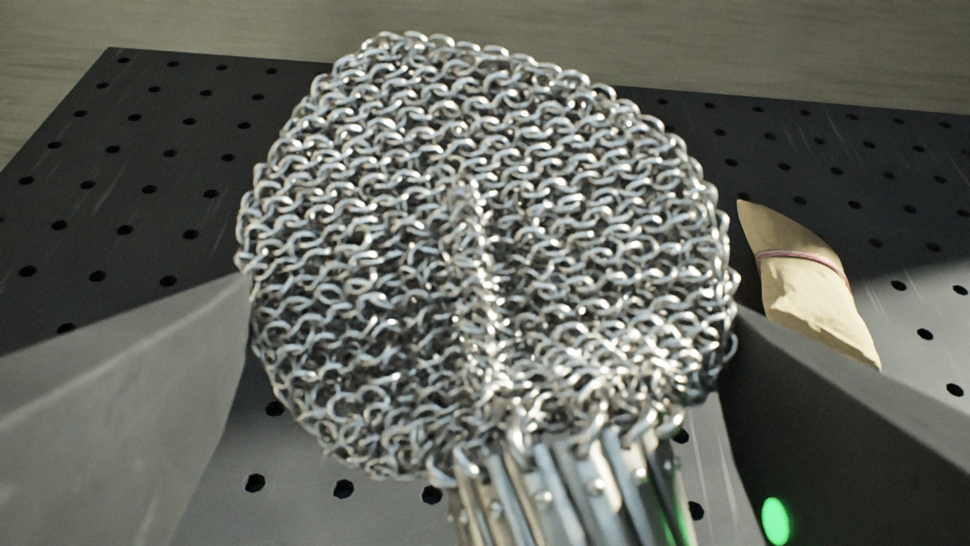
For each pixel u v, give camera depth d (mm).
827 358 81
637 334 93
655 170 105
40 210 577
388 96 112
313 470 429
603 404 79
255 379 473
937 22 941
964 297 579
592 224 102
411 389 94
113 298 515
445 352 95
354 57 116
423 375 105
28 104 1066
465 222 99
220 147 655
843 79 1000
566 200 102
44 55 1012
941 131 766
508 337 101
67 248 548
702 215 102
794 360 80
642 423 77
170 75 738
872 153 725
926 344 538
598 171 113
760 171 687
